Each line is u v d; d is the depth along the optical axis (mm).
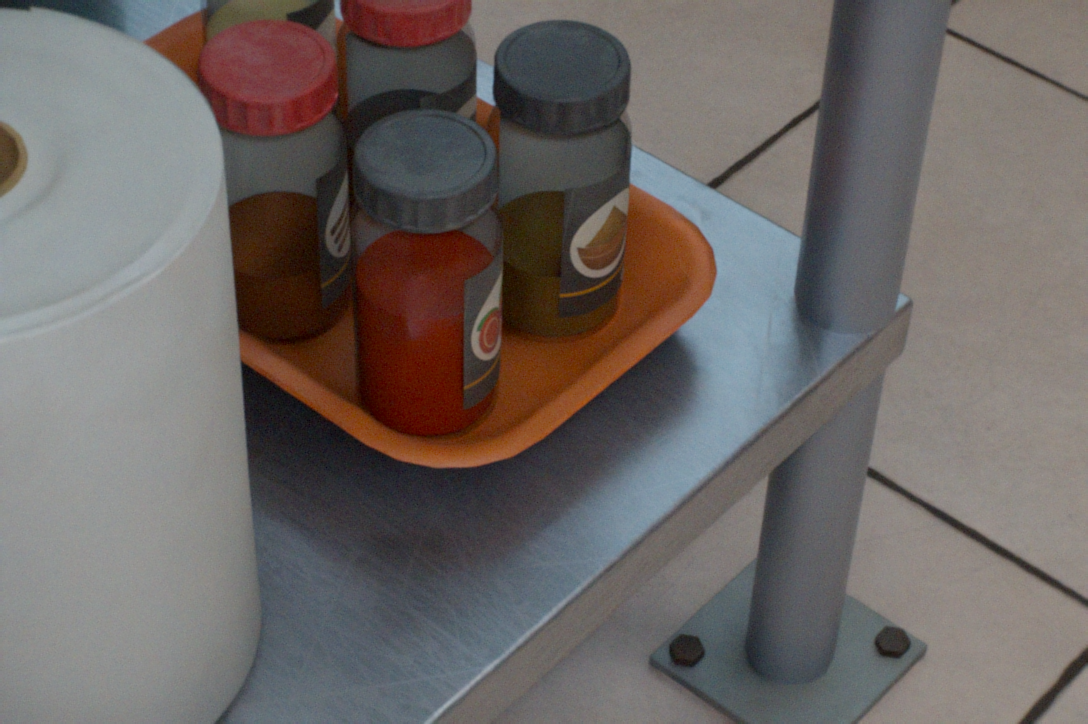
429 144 791
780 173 1318
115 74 681
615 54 830
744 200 1300
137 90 676
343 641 789
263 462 847
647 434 862
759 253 936
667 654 1063
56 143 660
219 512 710
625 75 821
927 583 1105
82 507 655
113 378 631
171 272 629
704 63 1389
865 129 836
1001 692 1060
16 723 708
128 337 626
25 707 704
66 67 683
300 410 866
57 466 640
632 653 1070
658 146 1332
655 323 861
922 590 1102
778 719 1038
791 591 1010
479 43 1396
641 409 871
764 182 1312
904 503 1141
